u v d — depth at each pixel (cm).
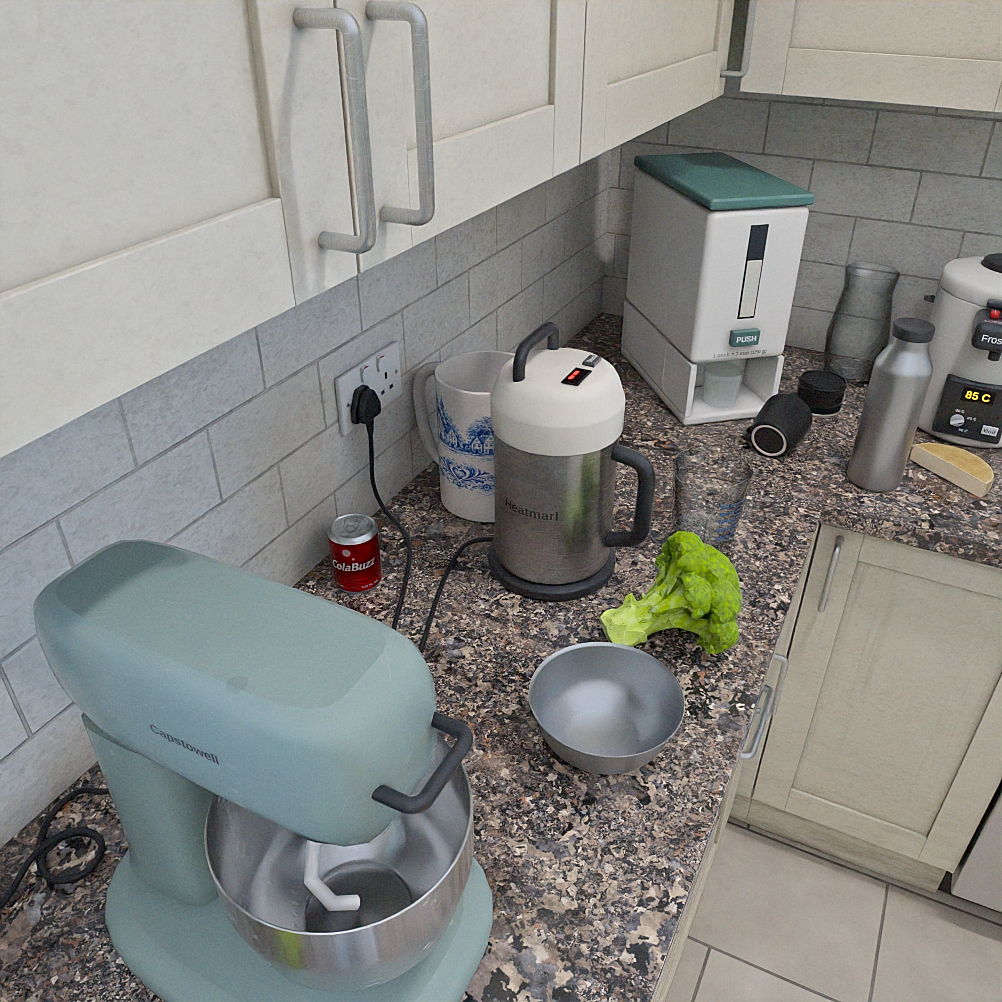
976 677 138.6
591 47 84.0
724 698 98.1
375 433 125.0
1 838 81.3
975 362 139.4
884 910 170.0
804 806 169.7
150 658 55.0
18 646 78.0
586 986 70.6
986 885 156.2
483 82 68.6
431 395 137.4
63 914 75.8
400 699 53.7
